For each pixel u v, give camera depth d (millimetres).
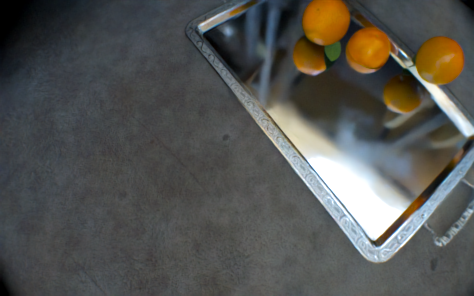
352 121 374
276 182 345
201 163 352
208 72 397
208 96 384
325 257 316
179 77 394
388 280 307
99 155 353
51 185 338
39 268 303
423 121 377
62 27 430
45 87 388
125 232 322
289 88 390
